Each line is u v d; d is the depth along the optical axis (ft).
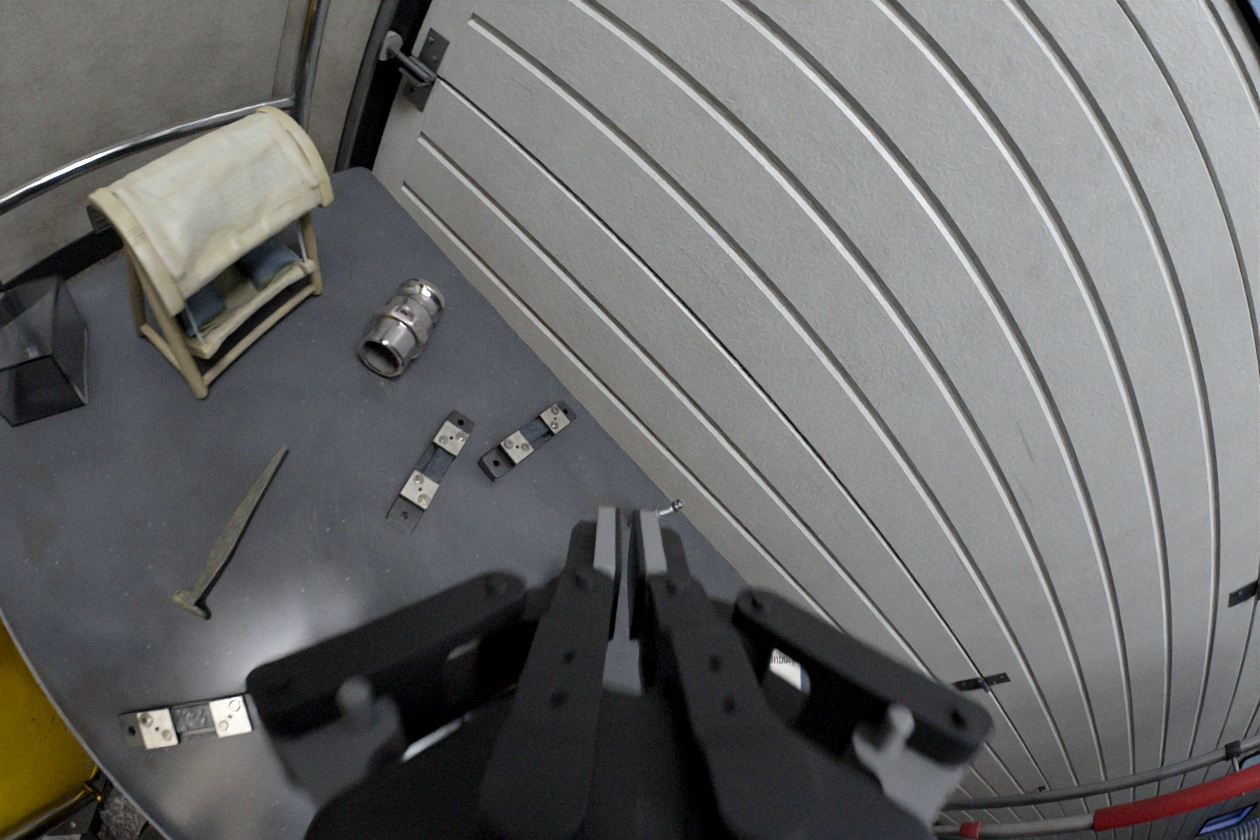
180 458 0.888
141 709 0.580
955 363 1.403
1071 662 1.693
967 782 2.978
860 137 1.182
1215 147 0.463
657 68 1.351
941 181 1.121
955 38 0.849
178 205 0.662
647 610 0.315
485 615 0.265
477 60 1.607
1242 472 0.739
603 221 1.840
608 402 2.382
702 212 1.610
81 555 0.631
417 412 1.347
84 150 1.440
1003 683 2.063
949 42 0.867
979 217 1.109
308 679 0.184
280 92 2.453
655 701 0.211
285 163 0.888
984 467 1.529
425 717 0.235
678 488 2.494
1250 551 0.752
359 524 1.106
